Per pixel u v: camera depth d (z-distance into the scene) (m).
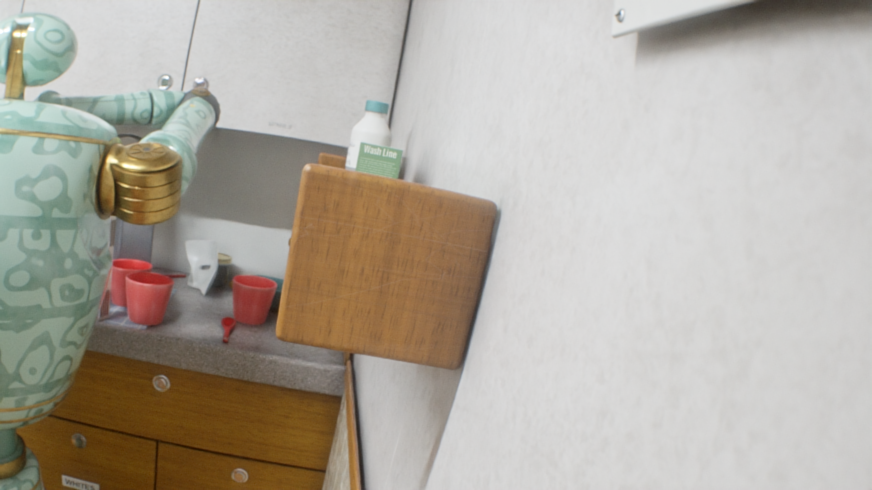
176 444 1.234
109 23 1.143
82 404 1.207
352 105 1.193
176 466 1.244
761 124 0.120
